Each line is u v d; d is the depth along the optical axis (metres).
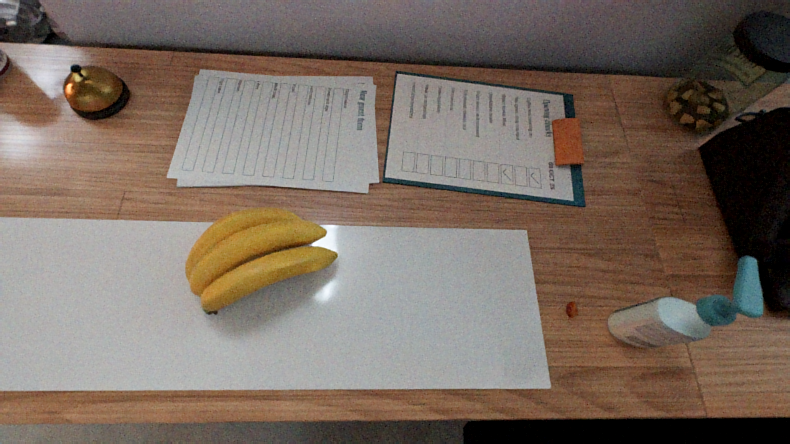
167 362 0.485
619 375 0.522
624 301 0.563
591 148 0.666
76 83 0.582
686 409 0.511
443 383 0.499
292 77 0.673
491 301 0.546
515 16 0.689
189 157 0.597
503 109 0.681
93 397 0.467
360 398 0.488
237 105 0.642
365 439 1.295
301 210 0.582
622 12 0.687
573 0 0.663
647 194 0.638
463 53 0.763
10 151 0.585
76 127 0.609
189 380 0.479
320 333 0.512
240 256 0.460
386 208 0.593
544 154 0.649
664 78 0.744
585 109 0.699
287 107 0.647
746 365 0.539
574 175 0.638
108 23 0.685
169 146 0.608
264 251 0.475
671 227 0.617
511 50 0.759
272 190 0.591
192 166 0.592
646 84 0.734
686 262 0.595
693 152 0.679
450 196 0.610
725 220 0.618
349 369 0.497
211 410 0.471
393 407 0.486
